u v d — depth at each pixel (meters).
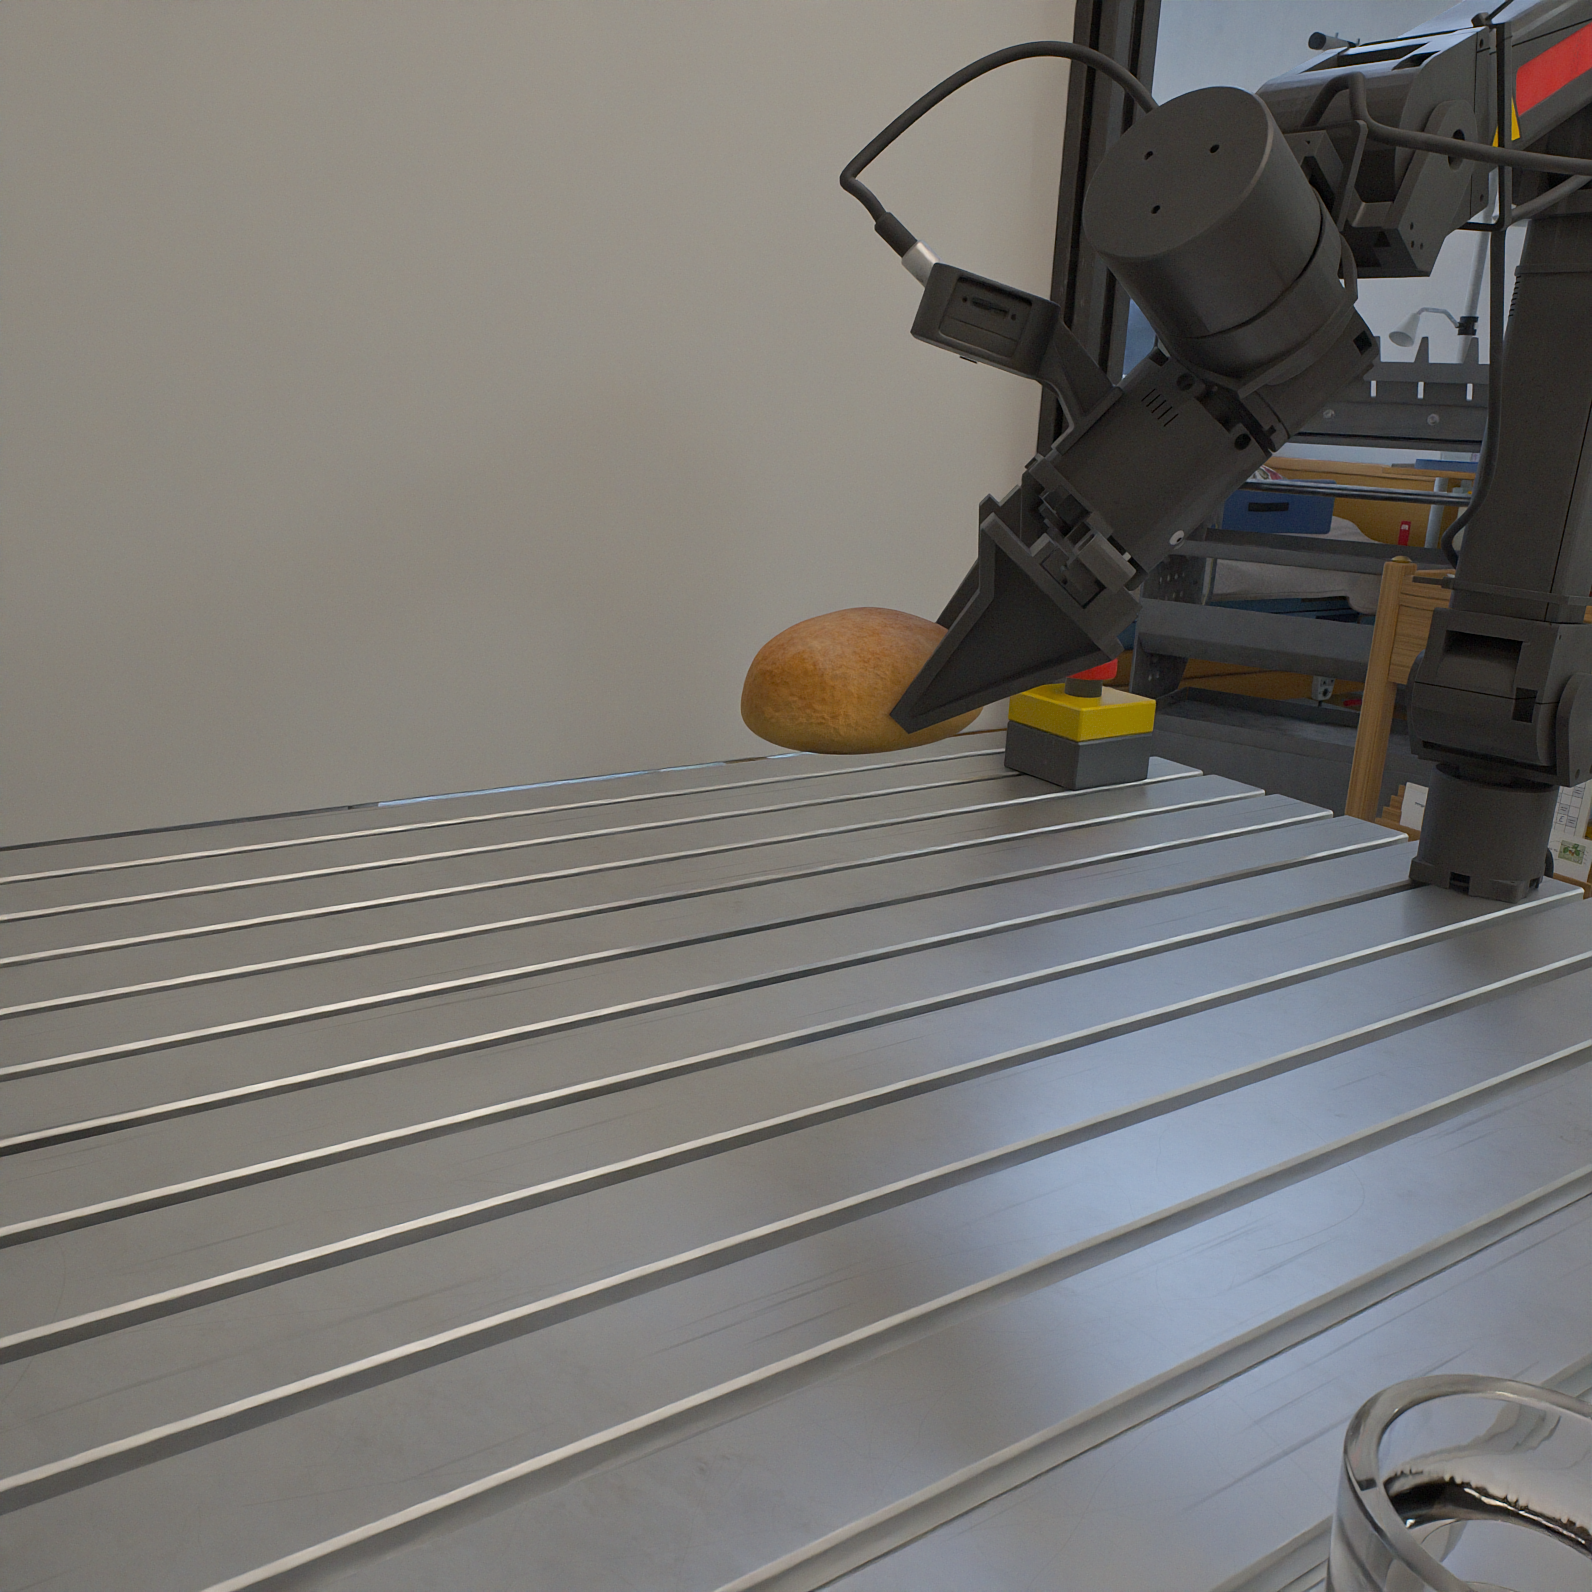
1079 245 0.949
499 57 0.726
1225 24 4.551
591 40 0.750
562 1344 0.353
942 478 0.955
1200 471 0.478
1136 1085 0.502
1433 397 2.446
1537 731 0.667
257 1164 0.427
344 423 0.730
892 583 0.955
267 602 0.732
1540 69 0.522
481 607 0.797
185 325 0.678
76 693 0.693
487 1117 0.466
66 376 0.656
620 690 0.860
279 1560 0.285
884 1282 0.384
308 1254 0.386
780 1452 0.320
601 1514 0.300
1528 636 0.665
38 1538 0.288
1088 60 0.492
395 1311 0.363
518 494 0.792
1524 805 0.704
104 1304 0.360
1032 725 0.907
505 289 0.759
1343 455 4.357
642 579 0.849
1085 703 0.884
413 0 0.697
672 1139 0.452
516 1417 0.327
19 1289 0.364
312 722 0.761
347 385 0.726
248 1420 0.329
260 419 0.707
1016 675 0.484
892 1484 0.312
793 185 0.837
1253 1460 0.325
